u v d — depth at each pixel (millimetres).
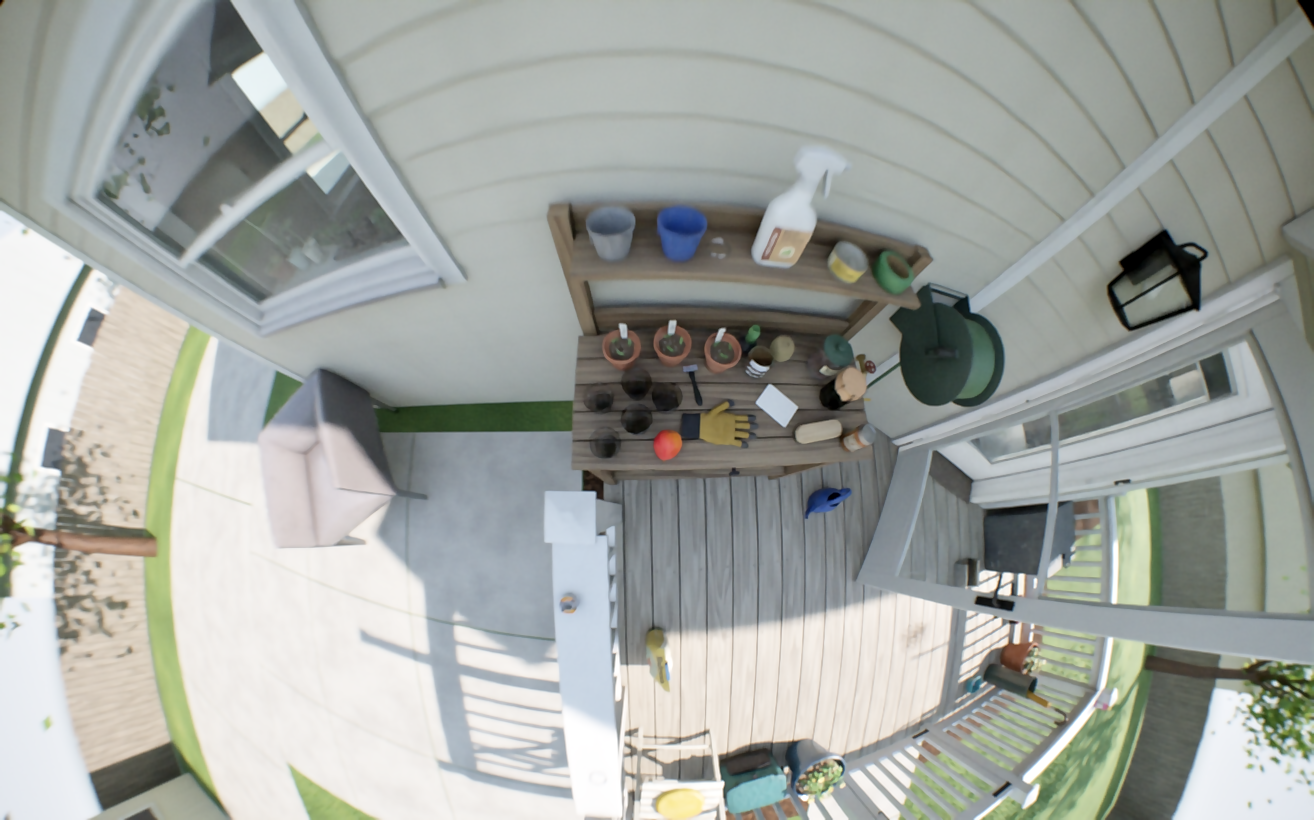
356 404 1303
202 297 393
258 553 1404
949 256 592
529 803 1115
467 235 617
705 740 1309
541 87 320
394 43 173
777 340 915
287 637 1250
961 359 642
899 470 1650
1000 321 709
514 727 1295
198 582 1161
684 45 264
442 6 149
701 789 890
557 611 706
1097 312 364
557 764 1234
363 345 1000
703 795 878
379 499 1252
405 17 142
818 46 232
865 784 1117
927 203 462
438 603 1481
